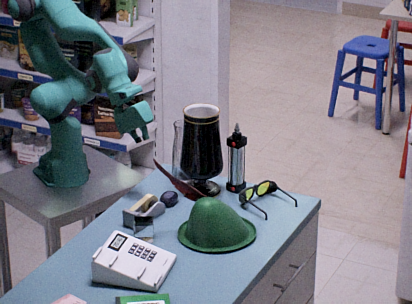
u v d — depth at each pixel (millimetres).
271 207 3552
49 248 3766
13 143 5428
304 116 6453
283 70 7125
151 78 5223
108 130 5191
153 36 5183
